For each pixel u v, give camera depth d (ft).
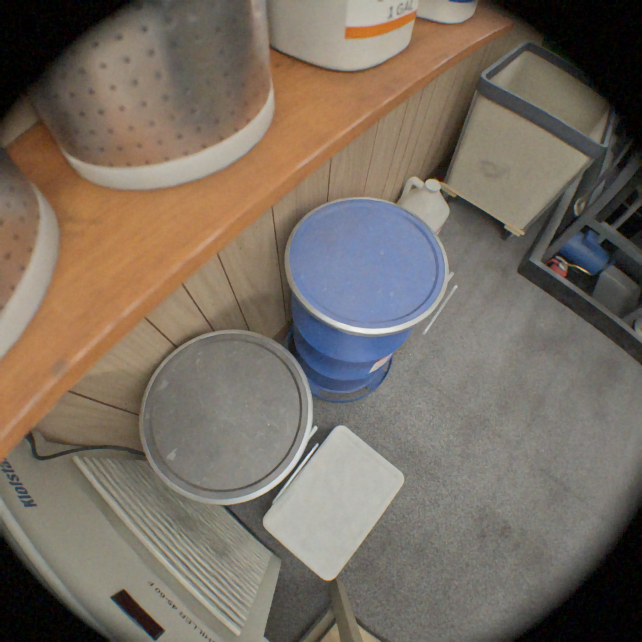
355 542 3.290
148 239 0.731
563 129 3.500
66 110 0.580
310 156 0.850
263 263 2.961
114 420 2.535
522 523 3.881
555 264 5.044
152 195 0.786
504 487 4.068
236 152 0.813
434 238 2.546
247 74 0.687
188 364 2.444
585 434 4.342
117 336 0.677
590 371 4.734
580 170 3.793
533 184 4.362
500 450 4.262
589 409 4.491
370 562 3.714
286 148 0.861
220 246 0.780
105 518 1.591
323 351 2.893
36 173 0.827
